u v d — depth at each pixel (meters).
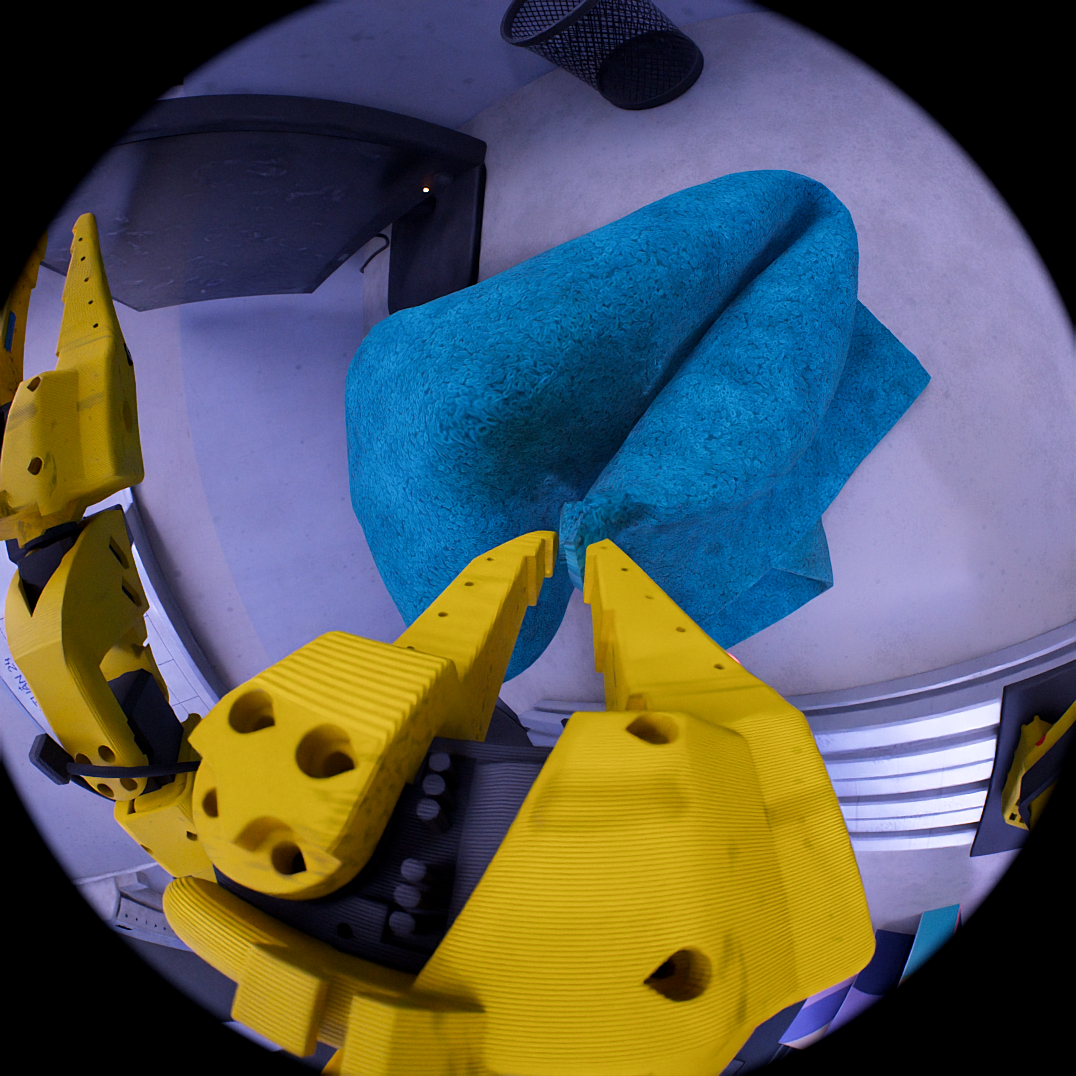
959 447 0.085
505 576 0.072
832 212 0.060
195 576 0.503
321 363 0.543
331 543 0.703
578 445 0.111
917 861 0.092
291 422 0.551
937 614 0.107
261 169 0.085
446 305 0.087
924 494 0.106
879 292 0.092
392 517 0.108
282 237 0.187
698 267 0.075
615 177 0.162
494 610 0.062
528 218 0.225
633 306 0.079
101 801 0.313
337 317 0.523
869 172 0.061
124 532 0.073
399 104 0.172
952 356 0.075
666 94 0.099
